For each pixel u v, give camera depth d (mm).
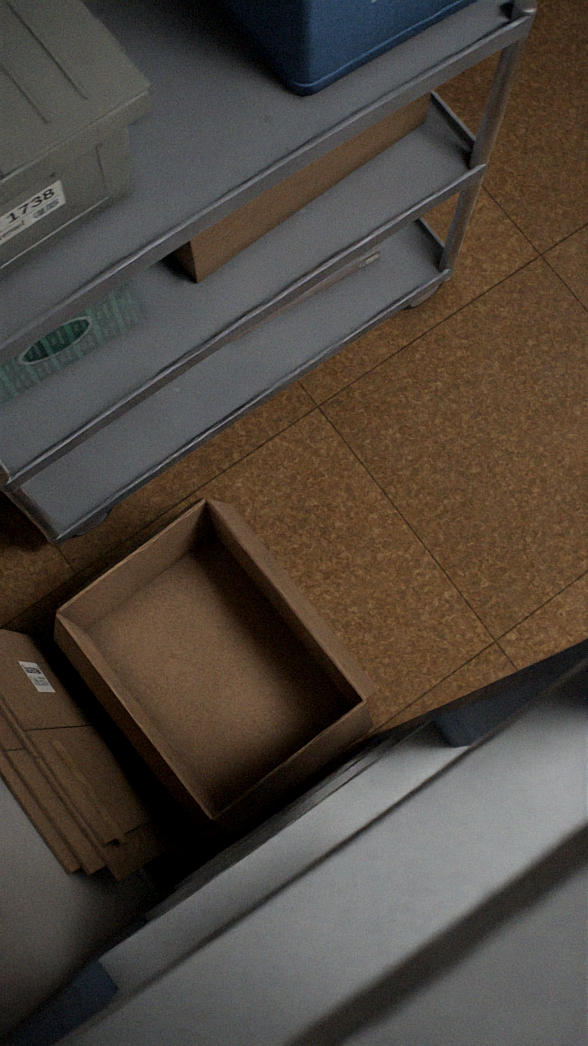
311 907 484
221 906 1061
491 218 2115
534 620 1980
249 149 1211
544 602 1986
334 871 487
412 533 2005
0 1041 767
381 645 1970
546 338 2072
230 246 1520
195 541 1949
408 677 1960
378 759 1088
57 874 1327
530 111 2159
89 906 1365
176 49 1234
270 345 1905
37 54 994
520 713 503
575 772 495
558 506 2016
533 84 2170
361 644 1970
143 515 2006
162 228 1193
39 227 1129
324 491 2017
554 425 2043
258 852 1071
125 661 1955
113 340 1537
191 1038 473
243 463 2025
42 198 1078
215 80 1227
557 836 490
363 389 2051
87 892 1407
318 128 1216
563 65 2180
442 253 1889
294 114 1219
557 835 490
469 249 2102
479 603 1984
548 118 2156
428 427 2040
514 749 497
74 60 993
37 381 1518
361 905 484
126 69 991
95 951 1242
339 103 1223
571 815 492
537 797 493
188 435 1876
